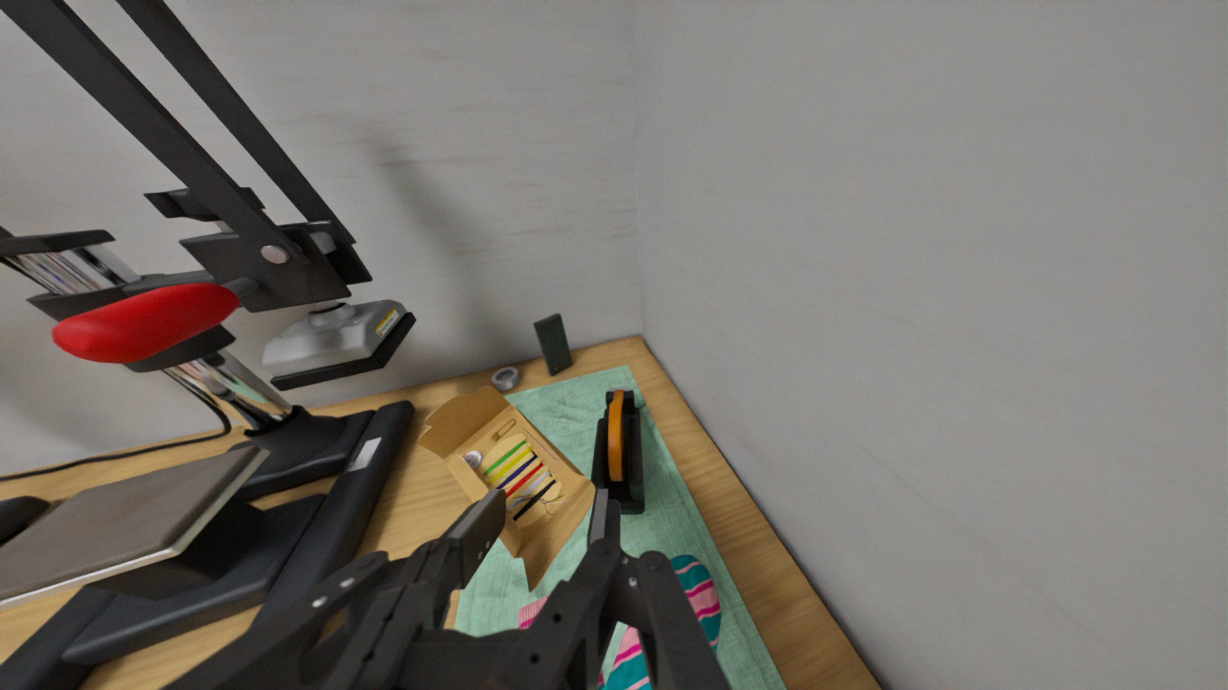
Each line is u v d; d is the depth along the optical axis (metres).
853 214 0.142
